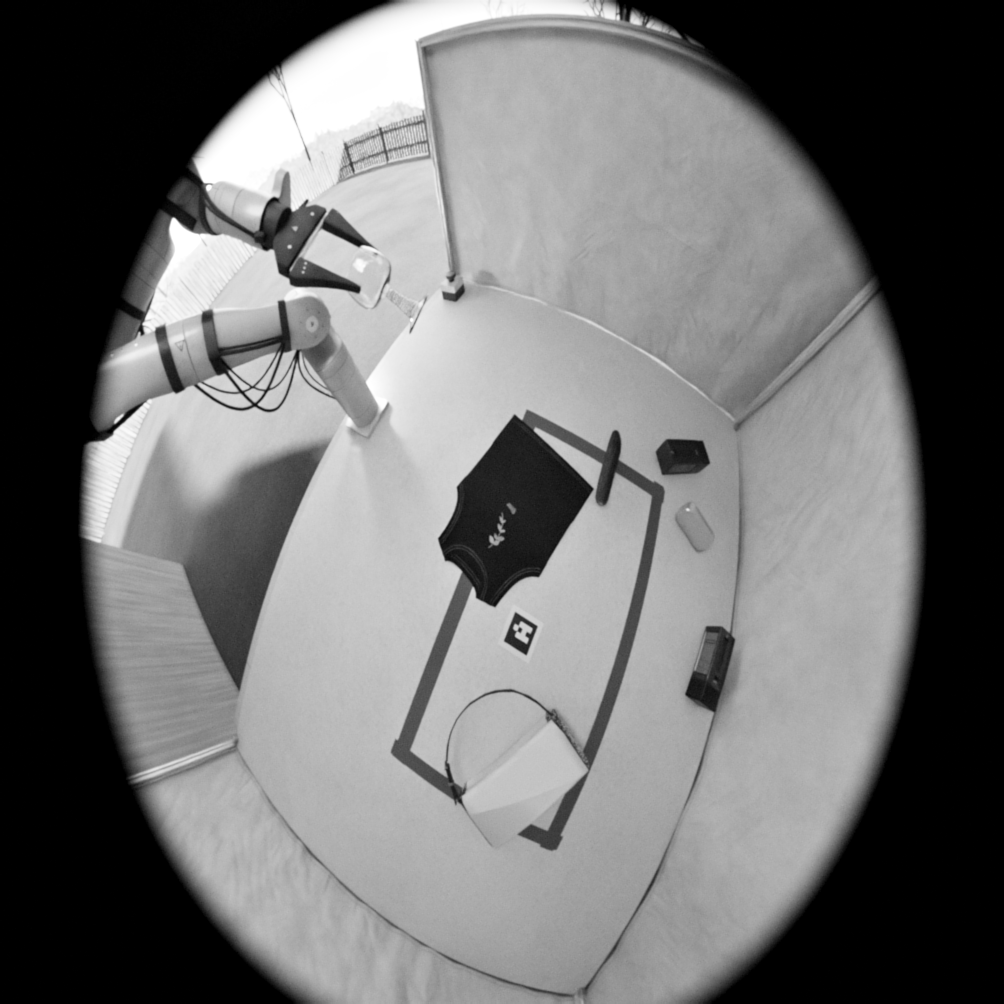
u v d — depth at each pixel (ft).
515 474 1.762
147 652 1.634
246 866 0.566
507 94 0.778
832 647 0.563
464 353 2.100
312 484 1.815
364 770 1.258
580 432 1.861
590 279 1.855
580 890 1.005
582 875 1.043
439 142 1.169
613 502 1.713
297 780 1.181
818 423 0.859
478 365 2.054
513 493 1.727
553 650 1.477
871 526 0.433
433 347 2.140
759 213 0.620
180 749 1.355
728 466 1.799
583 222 1.434
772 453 1.354
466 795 1.112
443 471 1.791
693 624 1.470
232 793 0.855
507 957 0.829
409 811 1.196
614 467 1.662
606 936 0.844
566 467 1.772
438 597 1.569
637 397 1.966
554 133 0.939
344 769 1.248
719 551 1.599
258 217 0.434
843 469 0.651
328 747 1.283
